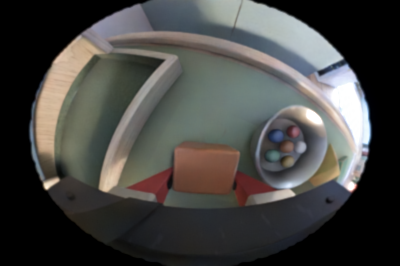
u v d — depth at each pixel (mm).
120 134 84
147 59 92
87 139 109
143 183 65
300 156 109
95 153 109
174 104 115
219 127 115
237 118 115
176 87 115
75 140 110
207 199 117
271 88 114
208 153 75
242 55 99
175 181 76
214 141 116
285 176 98
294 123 110
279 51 184
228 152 76
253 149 93
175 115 116
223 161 75
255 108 115
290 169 106
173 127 116
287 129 104
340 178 94
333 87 650
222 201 117
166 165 117
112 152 85
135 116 89
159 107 116
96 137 109
